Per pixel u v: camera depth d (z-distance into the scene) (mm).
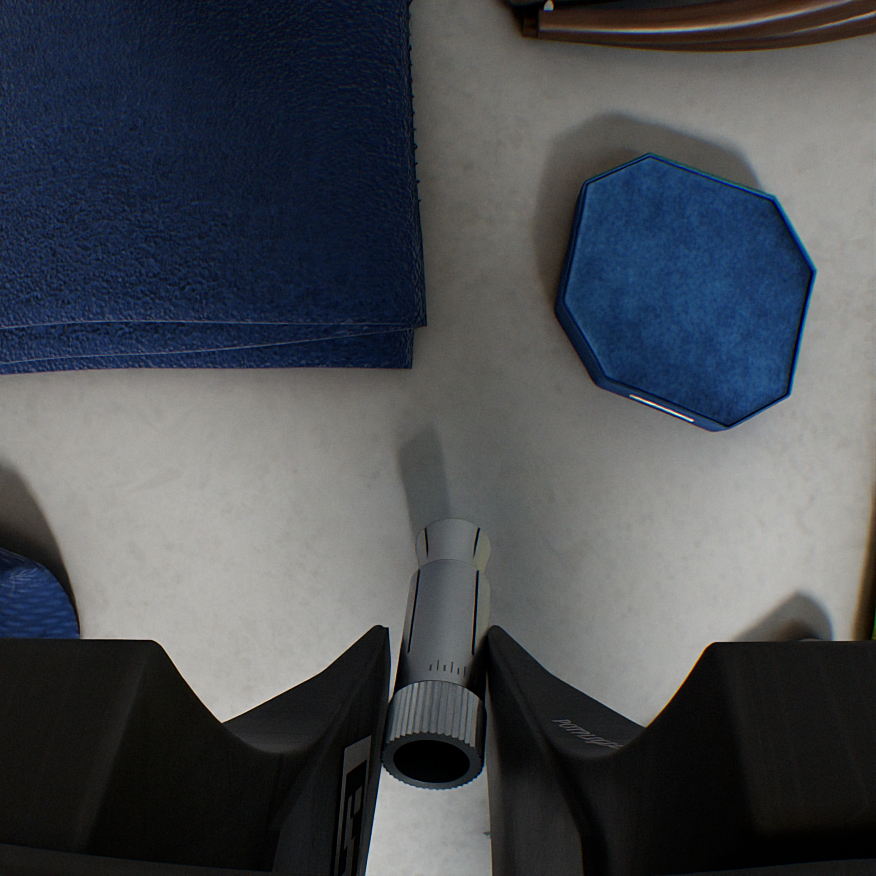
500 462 284
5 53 283
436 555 147
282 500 309
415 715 119
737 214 220
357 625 310
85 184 287
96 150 283
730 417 236
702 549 267
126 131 279
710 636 272
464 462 288
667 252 232
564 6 239
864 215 224
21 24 278
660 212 229
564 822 63
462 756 125
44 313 299
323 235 264
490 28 249
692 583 271
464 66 256
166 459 319
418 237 265
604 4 235
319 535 308
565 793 65
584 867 55
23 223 295
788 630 261
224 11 258
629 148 245
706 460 261
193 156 274
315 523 307
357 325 275
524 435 280
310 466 304
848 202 225
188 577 325
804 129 225
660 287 235
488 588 142
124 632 337
